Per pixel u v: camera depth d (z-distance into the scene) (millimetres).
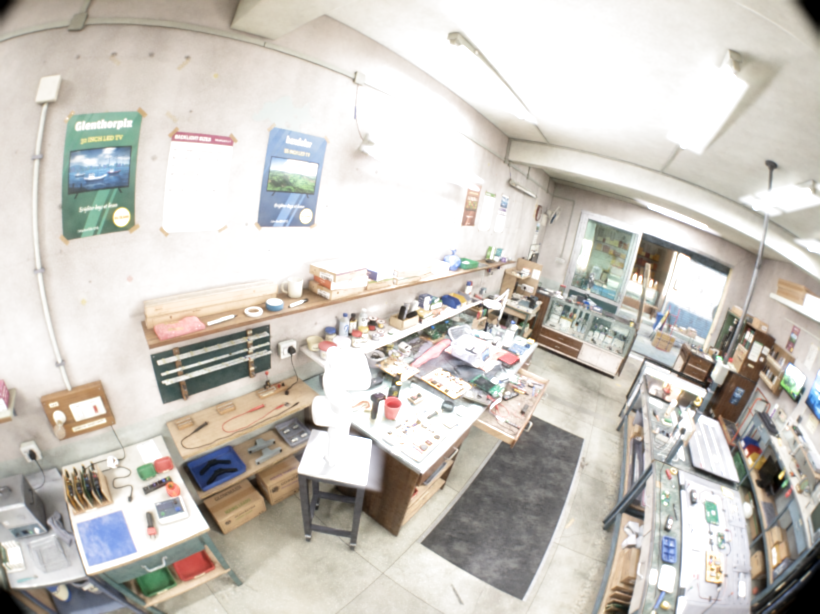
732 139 884
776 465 1171
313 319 1792
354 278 1653
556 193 5629
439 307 2819
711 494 998
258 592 1043
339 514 1740
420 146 2016
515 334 3096
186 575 803
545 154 3000
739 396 2650
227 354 1333
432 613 1122
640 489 1486
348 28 1197
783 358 1772
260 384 1604
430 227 2463
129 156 728
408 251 2334
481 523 1804
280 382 1679
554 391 3673
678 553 734
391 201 1989
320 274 1554
